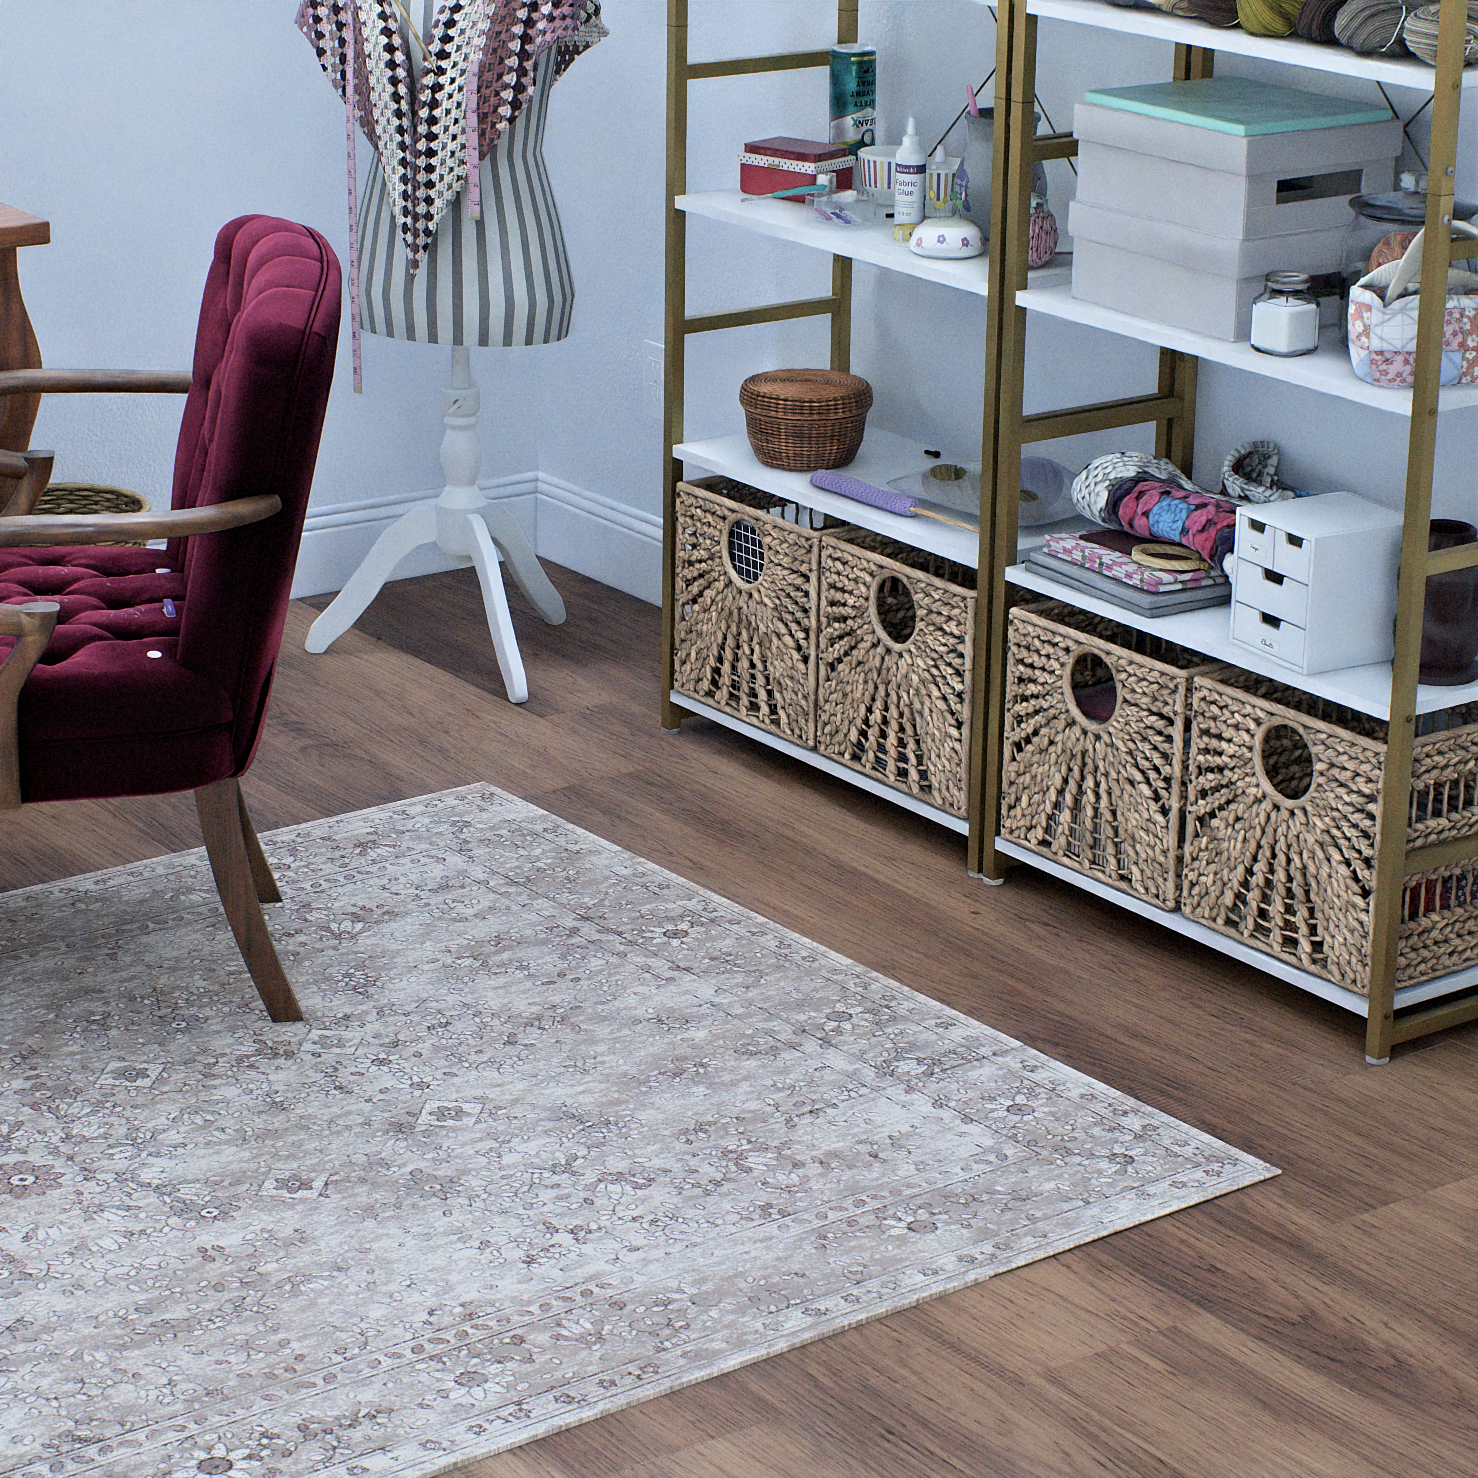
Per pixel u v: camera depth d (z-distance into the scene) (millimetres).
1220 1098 4124
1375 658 4246
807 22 5288
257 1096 4079
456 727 5269
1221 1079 4172
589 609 5806
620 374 5824
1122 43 4772
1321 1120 4074
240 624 4060
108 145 5462
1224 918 4394
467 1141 3980
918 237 4658
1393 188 4439
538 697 5399
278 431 3976
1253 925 4356
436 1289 3661
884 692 4841
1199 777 4382
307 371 3968
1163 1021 4324
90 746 4043
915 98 5125
